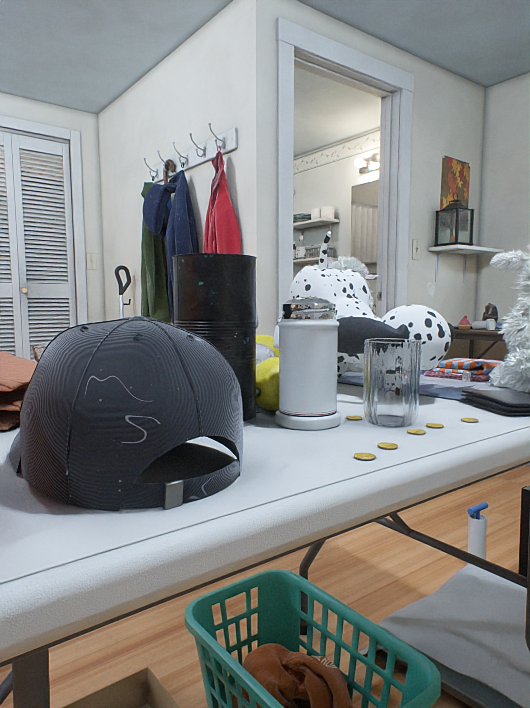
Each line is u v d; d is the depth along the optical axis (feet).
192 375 1.260
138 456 1.166
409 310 2.386
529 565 2.912
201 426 1.220
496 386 2.853
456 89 10.290
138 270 11.048
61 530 1.083
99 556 0.985
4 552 0.990
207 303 1.889
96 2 7.814
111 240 12.152
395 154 9.437
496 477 8.670
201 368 1.291
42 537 1.051
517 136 10.437
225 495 1.273
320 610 4.917
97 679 4.046
